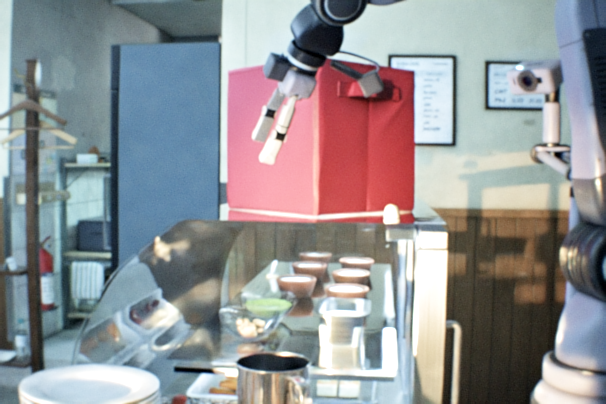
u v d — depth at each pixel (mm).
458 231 3541
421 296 1162
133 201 3836
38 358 3472
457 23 3487
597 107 761
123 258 3859
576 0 756
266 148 841
